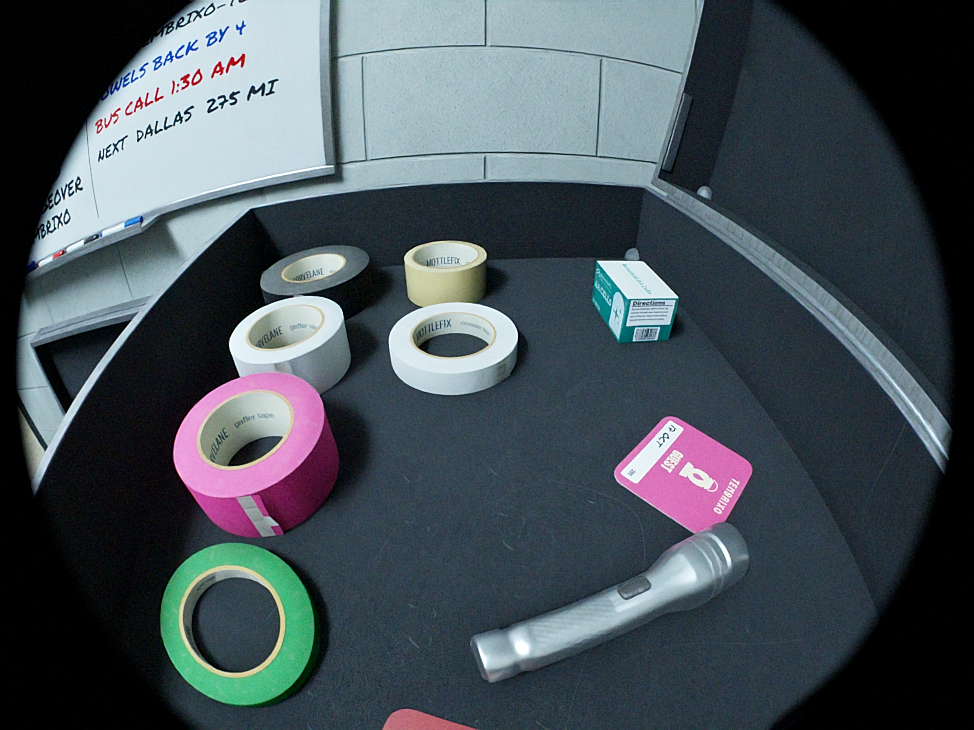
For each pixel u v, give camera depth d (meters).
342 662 0.189
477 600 0.229
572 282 0.553
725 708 0.150
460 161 0.689
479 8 0.513
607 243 0.610
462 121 0.644
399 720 0.162
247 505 0.231
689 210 0.472
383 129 0.633
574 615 0.191
